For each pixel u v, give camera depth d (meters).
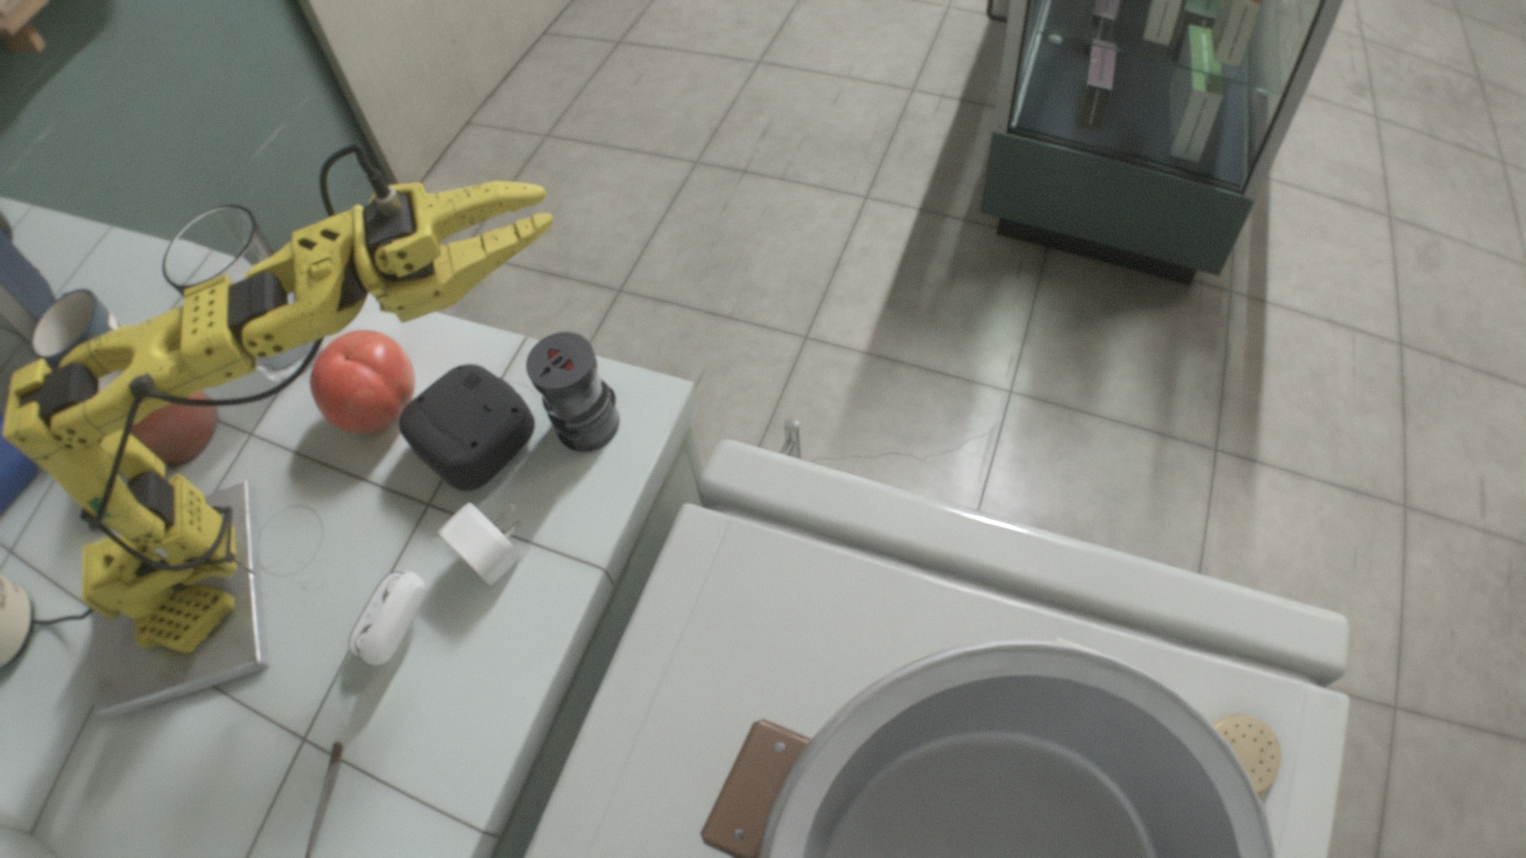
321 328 0.437
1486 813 1.159
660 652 0.596
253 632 0.601
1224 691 0.551
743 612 0.607
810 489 0.656
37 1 0.937
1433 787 1.197
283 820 0.544
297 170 1.707
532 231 0.469
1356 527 1.447
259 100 1.546
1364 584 1.391
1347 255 1.768
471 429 0.645
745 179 1.970
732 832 0.412
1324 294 1.716
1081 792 0.479
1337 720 0.531
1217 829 0.382
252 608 0.611
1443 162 1.914
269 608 0.627
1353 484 1.490
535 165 2.050
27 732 0.578
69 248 0.871
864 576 0.615
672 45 2.258
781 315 1.766
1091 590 0.600
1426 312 1.677
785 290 1.798
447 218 0.432
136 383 0.409
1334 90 2.062
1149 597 0.594
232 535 0.605
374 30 1.722
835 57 2.185
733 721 0.569
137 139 1.306
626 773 0.555
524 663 0.597
